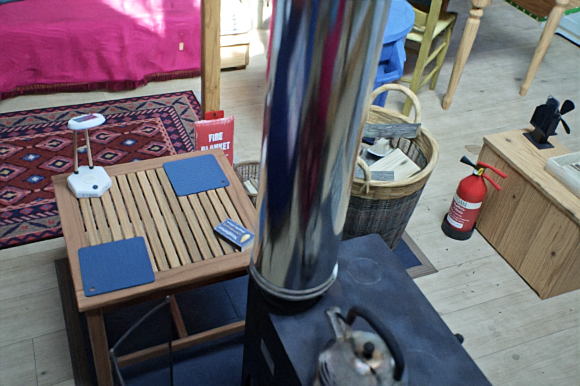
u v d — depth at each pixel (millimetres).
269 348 1459
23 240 2268
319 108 1012
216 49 1941
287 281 1301
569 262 2168
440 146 3012
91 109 2968
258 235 1287
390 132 2192
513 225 2338
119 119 2931
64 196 1825
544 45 3262
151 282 1596
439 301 2230
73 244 1679
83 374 1865
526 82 3419
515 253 2360
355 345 1185
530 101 3434
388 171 1999
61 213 1768
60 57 2892
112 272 1607
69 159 2662
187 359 1934
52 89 3086
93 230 1727
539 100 3450
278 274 1296
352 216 2052
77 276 1593
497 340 2122
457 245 2470
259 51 3621
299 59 966
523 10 3474
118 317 2035
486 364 2041
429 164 2023
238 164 2248
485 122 3223
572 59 3883
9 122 2826
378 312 1417
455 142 3051
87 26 2866
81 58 2916
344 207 1219
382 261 1546
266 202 1203
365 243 1591
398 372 1092
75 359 1902
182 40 3088
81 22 2863
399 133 2172
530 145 2360
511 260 2388
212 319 2060
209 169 1980
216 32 1903
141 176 1930
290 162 1099
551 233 2171
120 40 2936
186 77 3307
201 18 1892
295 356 1304
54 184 1862
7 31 2746
